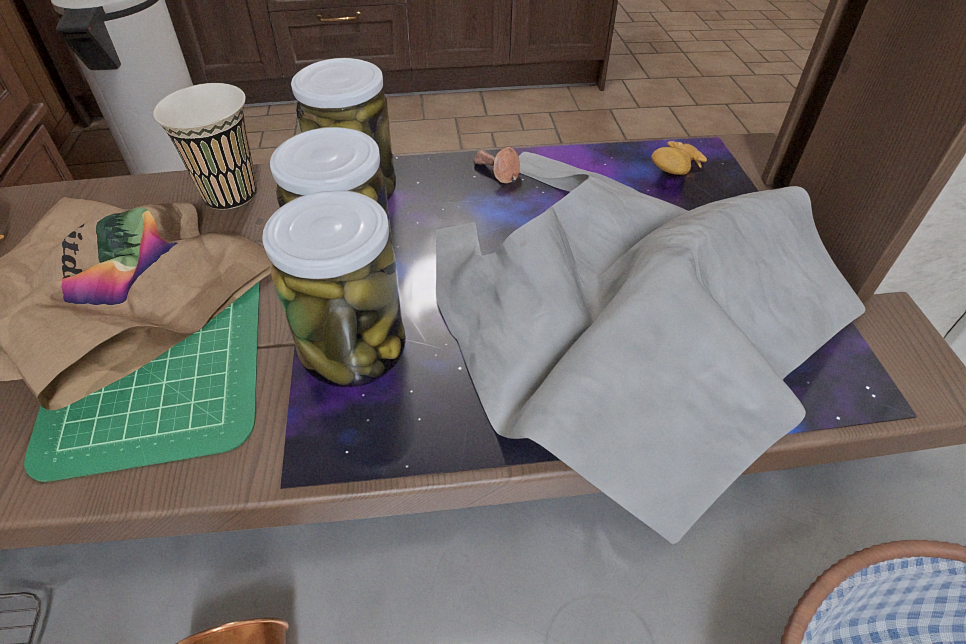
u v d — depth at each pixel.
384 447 0.444
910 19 0.441
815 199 0.583
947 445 0.480
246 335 0.517
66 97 2.568
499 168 0.649
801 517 0.489
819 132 0.566
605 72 2.719
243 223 0.625
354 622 0.437
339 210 0.416
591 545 0.476
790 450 0.447
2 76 1.358
